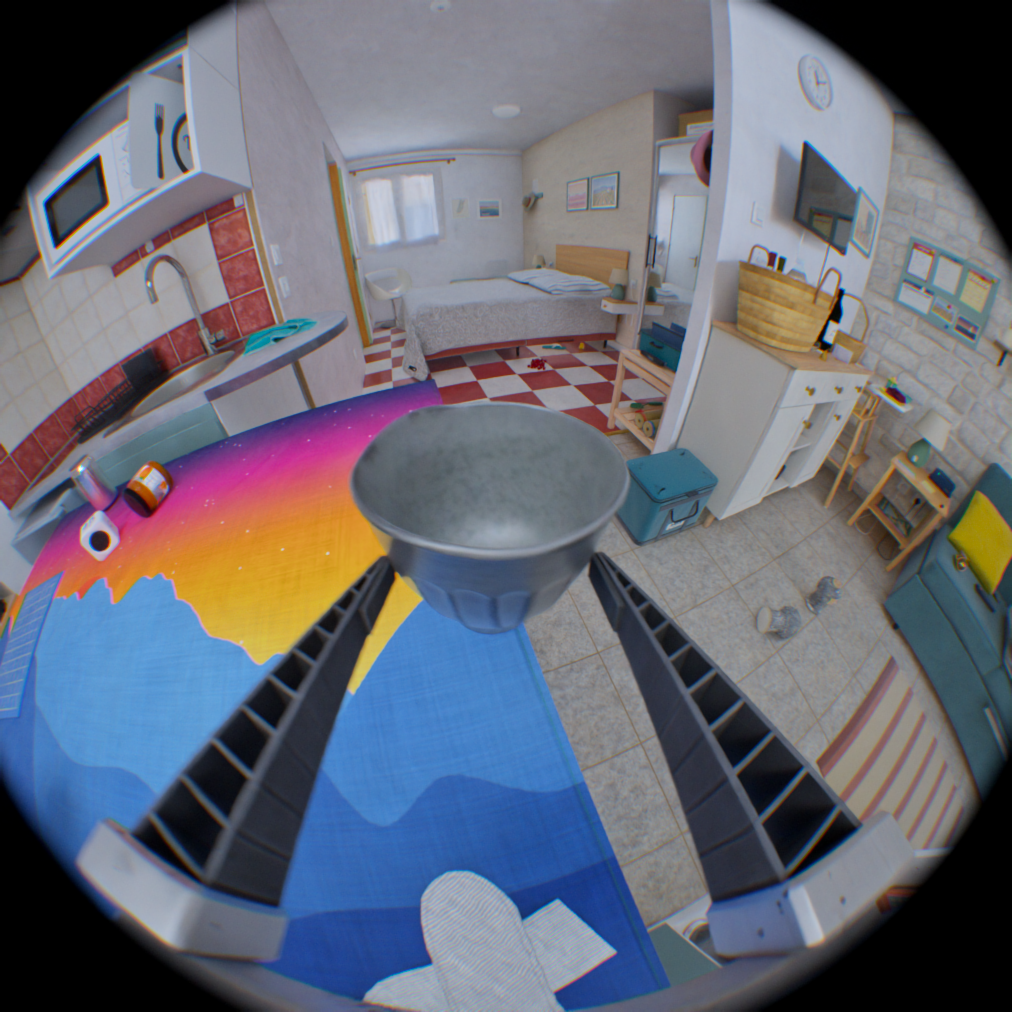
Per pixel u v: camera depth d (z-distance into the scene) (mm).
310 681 55
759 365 805
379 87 1010
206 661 204
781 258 621
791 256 757
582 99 1345
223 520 332
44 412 446
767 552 1183
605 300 2458
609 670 927
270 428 491
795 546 1185
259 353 623
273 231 757
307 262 1184
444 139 2338
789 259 767
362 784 154
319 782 151
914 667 593
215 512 344
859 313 1019
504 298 2322
